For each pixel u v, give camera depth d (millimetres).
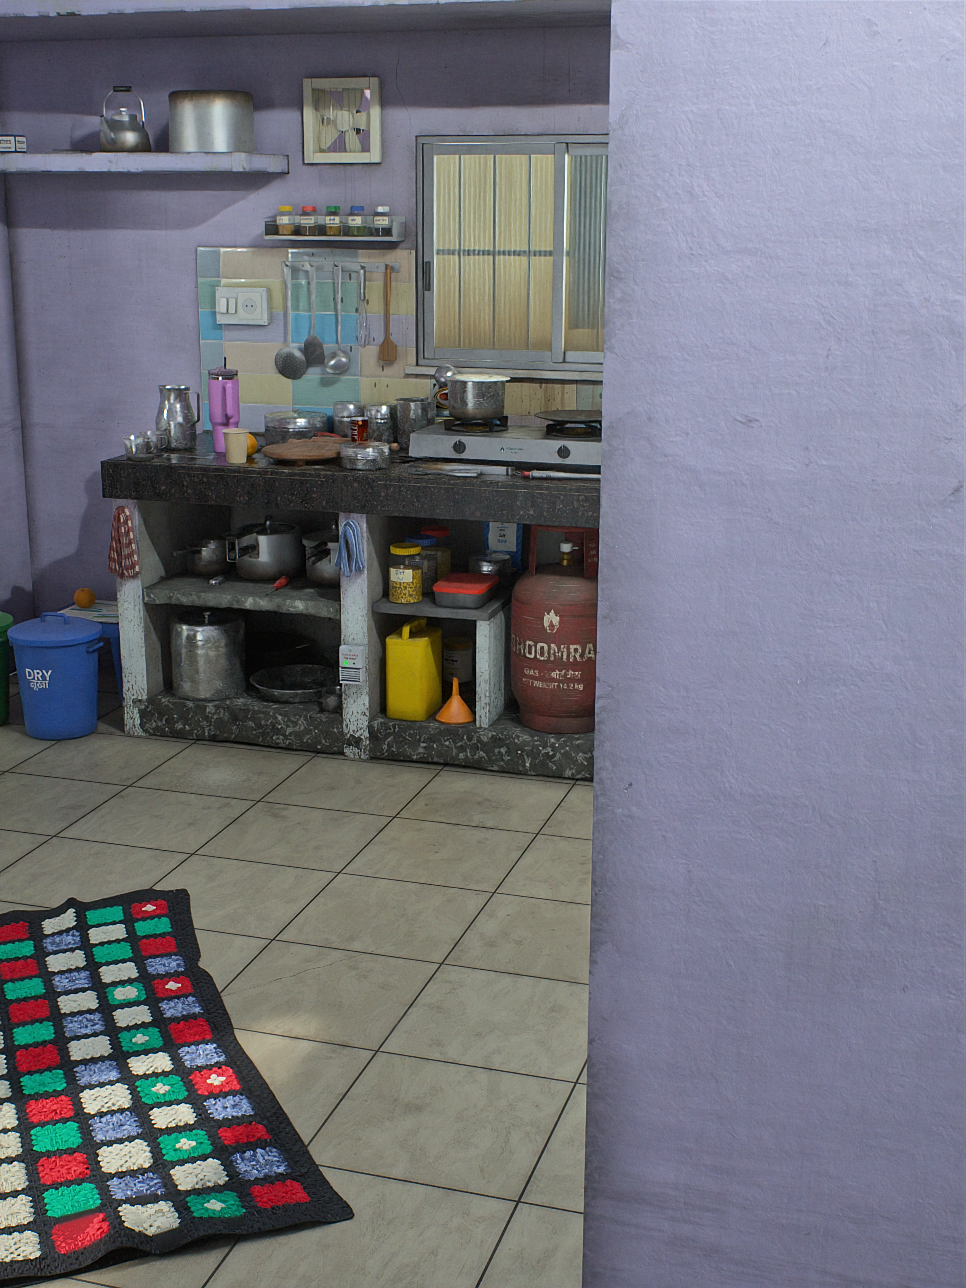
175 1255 2590
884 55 962
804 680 1069
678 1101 1173
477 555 5043
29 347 5603
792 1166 1160
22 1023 3294
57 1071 3109
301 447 4881
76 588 5787
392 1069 3148
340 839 4280
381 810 4485
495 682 4836
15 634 4979
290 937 3710
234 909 3855
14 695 5509
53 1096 3029
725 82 992
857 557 1040
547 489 4500
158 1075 3099
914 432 1010
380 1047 3229
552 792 4627
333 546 4960
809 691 1070
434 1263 2574
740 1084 1156
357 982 3497
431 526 5080
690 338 1036
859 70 968
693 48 992
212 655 5014
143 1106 2994
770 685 1077
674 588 1079
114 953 3596
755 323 1022
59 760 4873
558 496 4495
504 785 4680
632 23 999
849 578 1044
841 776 1078
